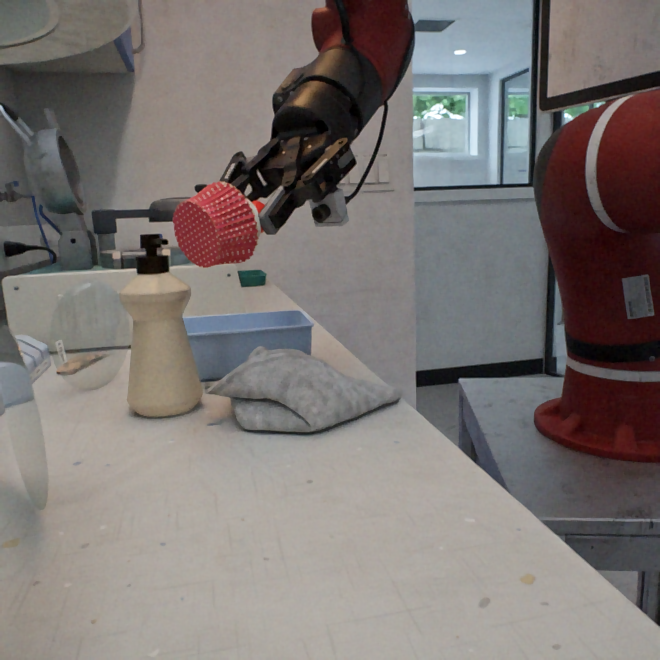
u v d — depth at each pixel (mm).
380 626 268
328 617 275
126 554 334
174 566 320
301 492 399
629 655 245
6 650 262
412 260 1827
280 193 491
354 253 1782
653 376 649
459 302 3523
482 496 383
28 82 1509
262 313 775
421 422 519
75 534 357
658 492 567
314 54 1649
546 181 622
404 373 1893
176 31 1562
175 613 282
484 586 293
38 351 738
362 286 1807
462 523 352
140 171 1607
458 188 3419
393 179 1760
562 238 655
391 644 257
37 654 259
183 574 313
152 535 353
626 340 650
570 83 704
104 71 1509
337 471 429
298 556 325
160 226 1645
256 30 1605
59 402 619
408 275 1833
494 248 3507
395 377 1888
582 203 582
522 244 3542
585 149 561
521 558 315
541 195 646
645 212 532
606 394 670
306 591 295
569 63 701
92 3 210
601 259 643
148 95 1576
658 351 642
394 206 1782
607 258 639
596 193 560
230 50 1600
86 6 213
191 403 566
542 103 744
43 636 270
